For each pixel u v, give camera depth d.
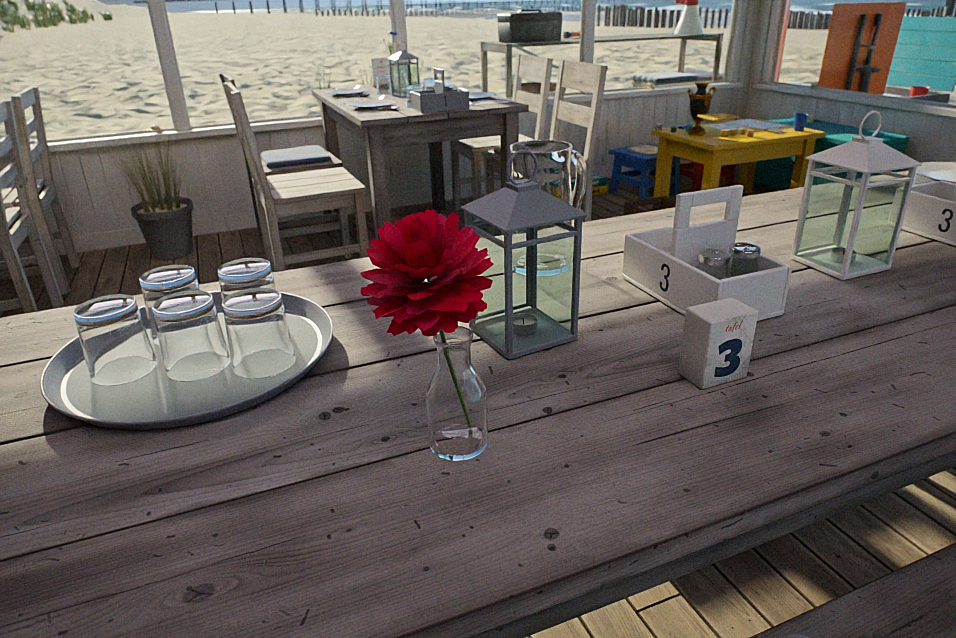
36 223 2.765
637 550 0.546
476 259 0.546
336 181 2.950
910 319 0.911
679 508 0.589
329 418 0.736
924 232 1.213
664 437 0.684
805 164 3.767
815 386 0.764
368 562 0.542
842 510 0.754
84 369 0.840
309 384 0.804
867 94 4.033
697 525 0.569
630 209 3.544
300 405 0.762
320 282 1.095
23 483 0.647
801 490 0.606
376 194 2.787
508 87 4.281
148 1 3.278
